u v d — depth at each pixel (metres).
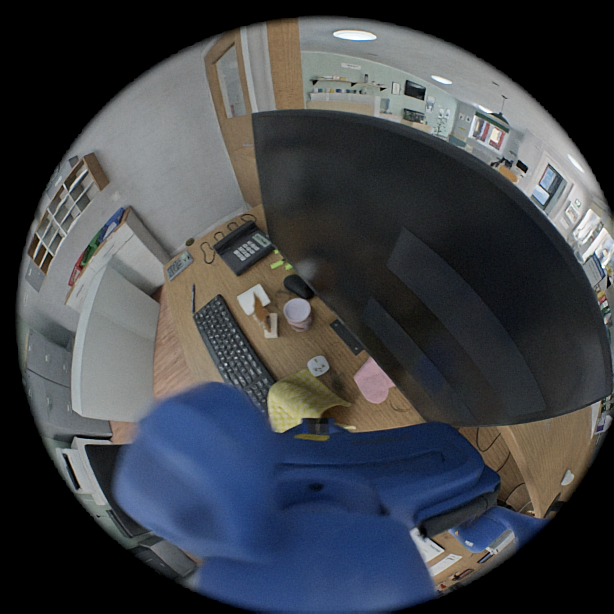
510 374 0.103
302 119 0.124
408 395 0.283
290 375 0.502
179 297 0.635
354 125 0.098
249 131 0.668
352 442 0.104
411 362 0.229
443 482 0.053
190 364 0.530
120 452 0.321
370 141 0.101
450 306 0.137
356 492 0.057
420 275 0.149
